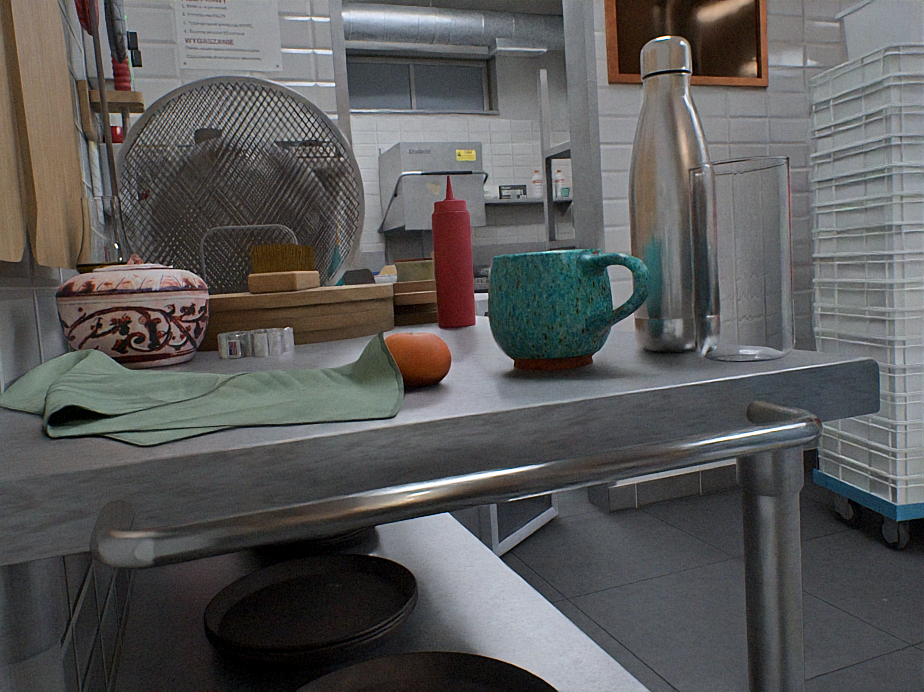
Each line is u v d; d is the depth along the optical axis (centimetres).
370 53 602.3
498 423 41.4
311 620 96.5
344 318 92.6
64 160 88.5
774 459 53.1
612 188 270.9
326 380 52.9
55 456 37.0
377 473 39.1
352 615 97.2
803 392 49.0
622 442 44.3
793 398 48.8
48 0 87.3
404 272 127.9
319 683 77.9
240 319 88.4
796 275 303.4
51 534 33.8
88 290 71.3
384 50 596.7
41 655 37.6
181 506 35.7
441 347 50.8
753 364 51.4
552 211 327.5
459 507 34.2
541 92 322.4
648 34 271.6
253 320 88.4
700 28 279.4
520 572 230.2
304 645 85.6
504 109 634.5
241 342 78.3
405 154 532.2
